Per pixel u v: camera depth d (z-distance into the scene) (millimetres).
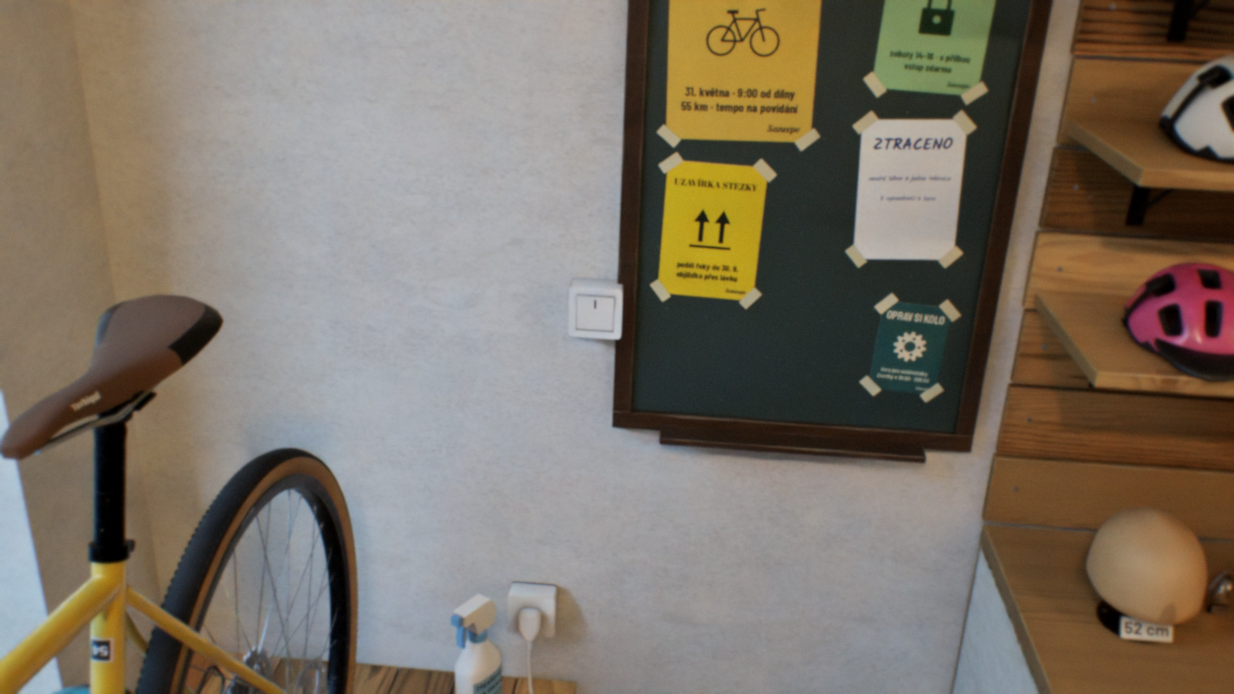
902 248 1656
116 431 991
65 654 1737
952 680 1969
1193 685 1462
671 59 1578
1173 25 1491
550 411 1829
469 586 1979
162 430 1907
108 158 1723
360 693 1987
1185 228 1602
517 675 2048
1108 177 1583
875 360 1730
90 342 1750
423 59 1621
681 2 1546
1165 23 1498
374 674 2035
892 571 1892
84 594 968
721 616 1958
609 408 1817
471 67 1620
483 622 1852
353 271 1761
